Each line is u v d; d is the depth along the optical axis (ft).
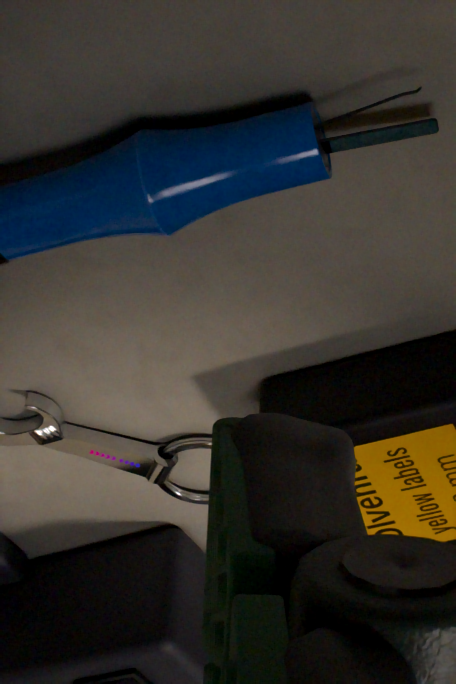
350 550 0.354
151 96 1.068
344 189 1.127
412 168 1.107
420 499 1.289
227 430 0.453
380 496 1.288
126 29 1.023
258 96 1.063
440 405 1.195
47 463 1.411
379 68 1.037
